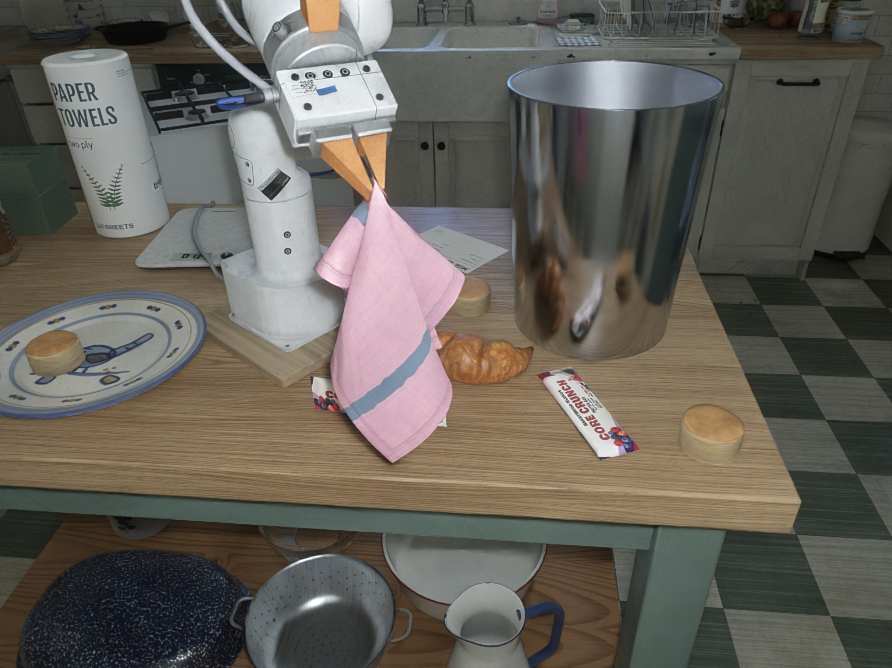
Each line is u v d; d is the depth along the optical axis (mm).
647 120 649
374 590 1255
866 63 2321
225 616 1232
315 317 839
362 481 669
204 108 2053
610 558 1398
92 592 1251
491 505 669
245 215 1177
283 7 517
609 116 649
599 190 694
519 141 732
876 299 2657
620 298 767
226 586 1277
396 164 2690
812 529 1724
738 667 1426
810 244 2688
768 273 2848
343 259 519
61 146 2793
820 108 2417
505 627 1132
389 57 2434
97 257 1095
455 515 761
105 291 998
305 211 796
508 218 1181
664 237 736
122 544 1462
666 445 692
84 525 1510
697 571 748
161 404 770
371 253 506
